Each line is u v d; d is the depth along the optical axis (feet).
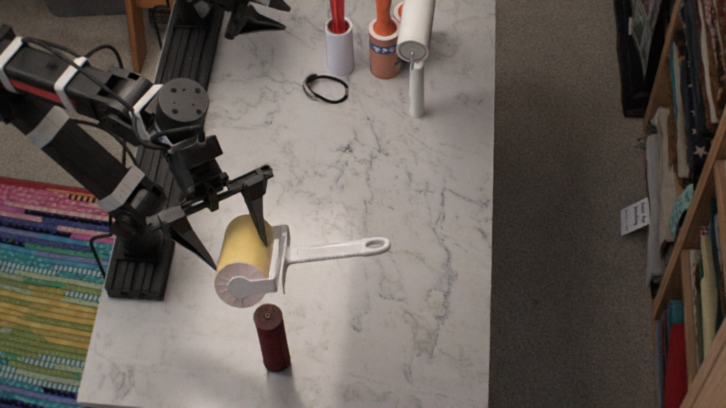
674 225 7.488
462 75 6.407
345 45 6.229
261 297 4.410
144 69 9.764
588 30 9.912
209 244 5.782
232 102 6.331
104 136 9.340
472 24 6.638
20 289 8.460
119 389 5.311
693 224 7.100
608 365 8.011
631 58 9.286
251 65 6.489
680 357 7.212
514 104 9.435
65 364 8.081
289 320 5.514
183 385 5.319
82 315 8.319
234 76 6.443
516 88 9.536
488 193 5.928
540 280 8.438
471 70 6.428
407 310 5.532
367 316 5.517
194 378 5.339
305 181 6.000
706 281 6.574
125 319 5.534
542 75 9.615
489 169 6.018
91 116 4.689
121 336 5.478
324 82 6.400
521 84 9.561
